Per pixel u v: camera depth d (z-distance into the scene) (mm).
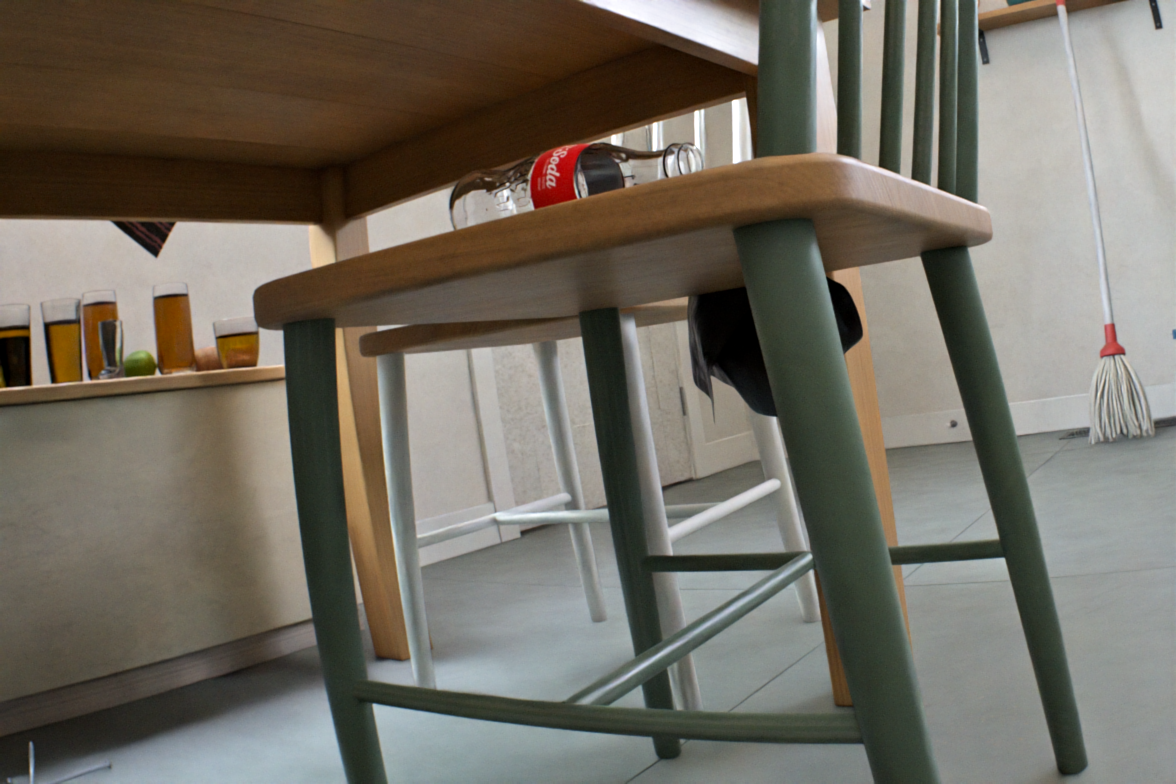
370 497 1244
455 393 2171
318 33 784
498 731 946
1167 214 2764
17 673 810
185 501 1142
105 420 1037
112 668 958
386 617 1238
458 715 480
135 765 766
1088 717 808
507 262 444
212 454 1203
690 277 646
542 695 1066
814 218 430
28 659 833
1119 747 730
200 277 1562
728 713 431
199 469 1176
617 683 503
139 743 834
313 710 1009
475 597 1633
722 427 3226
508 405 2331
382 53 880
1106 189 2839
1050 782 693
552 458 2448
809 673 1066
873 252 658
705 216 410
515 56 982
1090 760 717
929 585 1386
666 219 416
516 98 1125
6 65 598
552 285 555
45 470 930
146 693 1011
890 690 395
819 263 426
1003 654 1029
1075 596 1200
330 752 870
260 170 1161
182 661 1086
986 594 1287
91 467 1002
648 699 846
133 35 653
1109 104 2824
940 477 2392
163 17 642
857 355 956
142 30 650
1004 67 2956
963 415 3034
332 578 511
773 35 406
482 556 2048
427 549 1988
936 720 870
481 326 970
